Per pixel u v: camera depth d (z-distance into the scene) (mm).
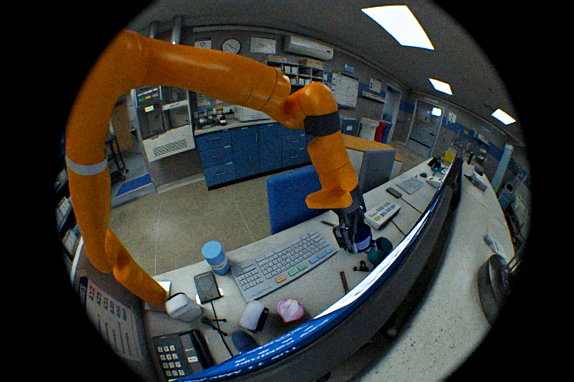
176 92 1468
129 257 249
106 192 124
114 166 2957
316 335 81
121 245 228
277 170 2646
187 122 1803
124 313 187
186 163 2119
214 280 459
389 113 5504
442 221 147
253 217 1777
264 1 857
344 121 2922
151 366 125
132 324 191
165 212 1687
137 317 238
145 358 131
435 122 5754
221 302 409
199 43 1216
